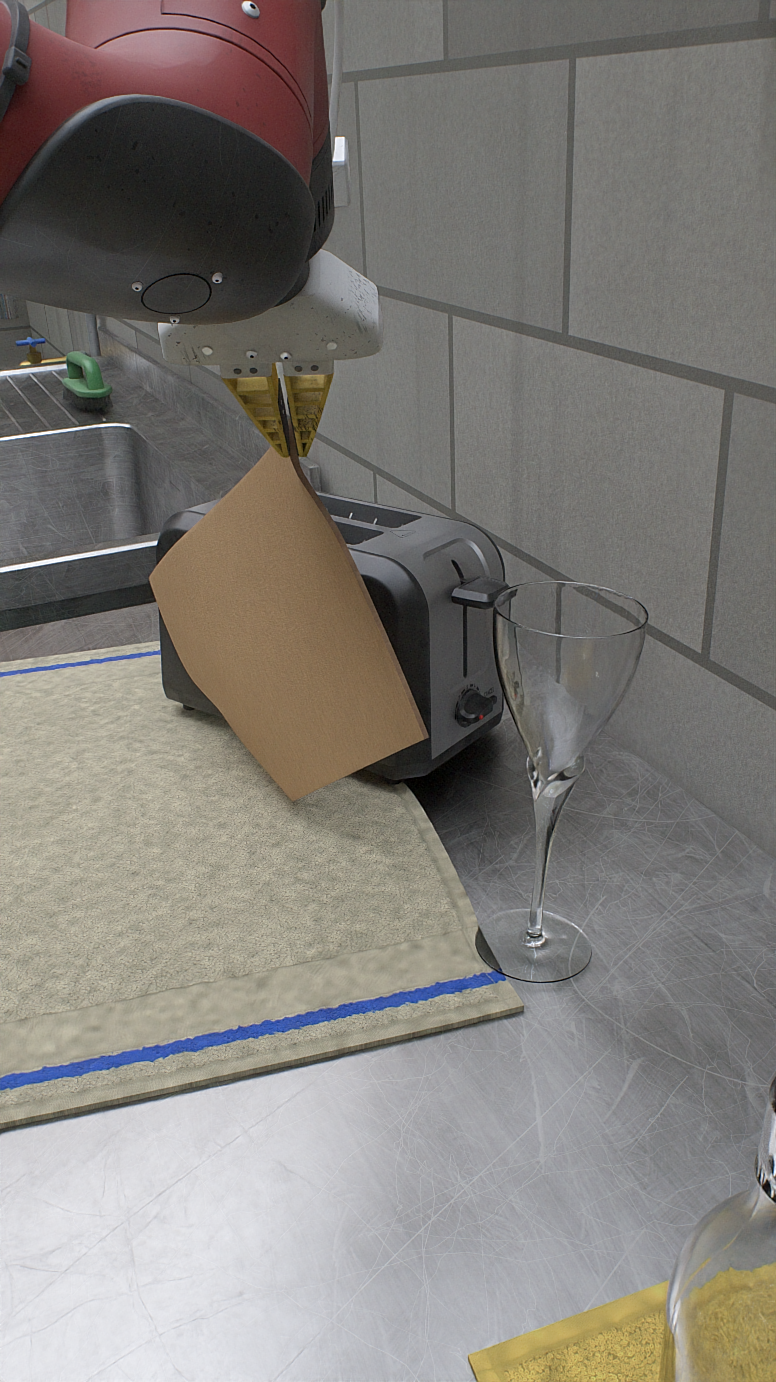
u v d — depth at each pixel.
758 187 0.687
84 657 1.127
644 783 0.885
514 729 0.970
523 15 0.867
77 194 0.320
